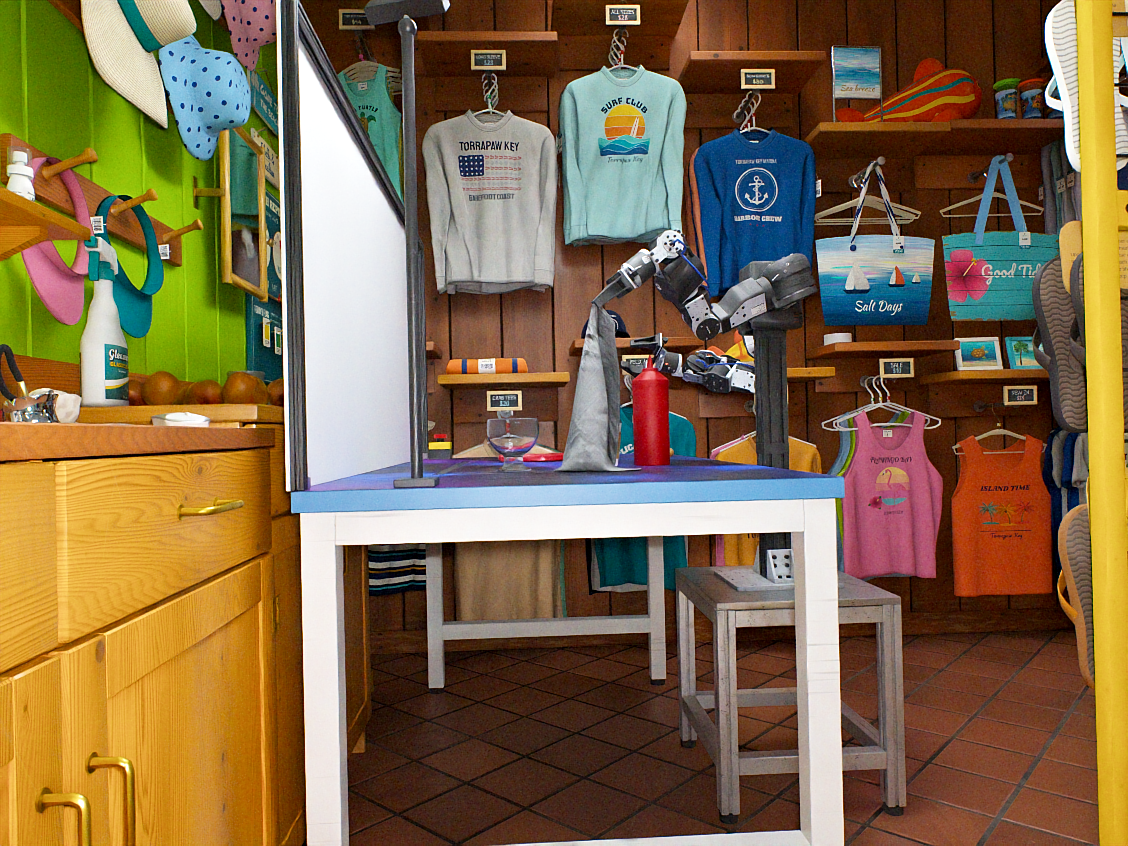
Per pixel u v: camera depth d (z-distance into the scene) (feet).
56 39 4.571
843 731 7.114
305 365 3.960
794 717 7.485
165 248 5.354
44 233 3.603
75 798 1.968
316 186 4.261
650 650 8.553
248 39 6.857
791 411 10.250
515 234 9.391
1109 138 2.742
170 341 5.972
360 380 5.324
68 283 4.330
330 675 3.684
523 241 9.436
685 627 6.841
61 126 4.602
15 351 4.136
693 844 3.836
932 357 10.417
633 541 9.448
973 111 10.043
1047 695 7.929
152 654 2.574
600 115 9.473
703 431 10.262
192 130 5.619
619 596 10.191
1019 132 9.631
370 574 9.288
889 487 9.625
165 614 2.673
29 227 3.567
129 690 2.455
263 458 3.721
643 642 10.165
